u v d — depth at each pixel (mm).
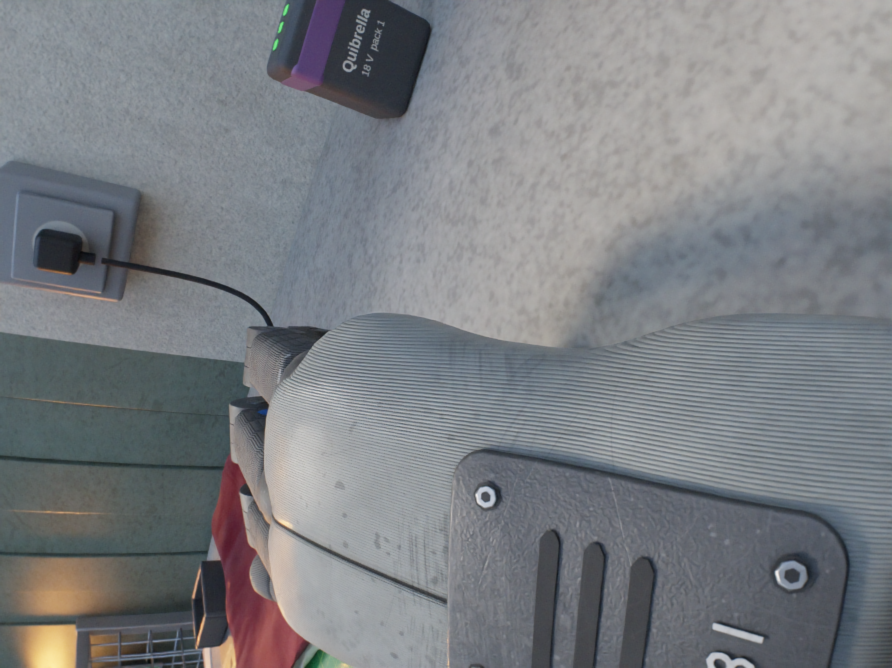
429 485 60
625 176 173
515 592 52
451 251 262
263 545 104
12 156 375
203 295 525
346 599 69
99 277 421
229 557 483
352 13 293
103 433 563
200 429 624
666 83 162
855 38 111
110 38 367
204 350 559
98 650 762
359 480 66
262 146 473
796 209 122
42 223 376
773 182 128
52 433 532
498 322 221
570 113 201
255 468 94
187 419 608
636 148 170
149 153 430
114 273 434
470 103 268
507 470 54
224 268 520
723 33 145
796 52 125
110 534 645
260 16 411
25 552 594
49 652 713
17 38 333
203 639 496
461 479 57
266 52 430
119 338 505
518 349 66
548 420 55
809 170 120
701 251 145
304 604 76
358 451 66
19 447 520
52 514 585
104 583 682
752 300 130
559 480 51
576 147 195
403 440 63
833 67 116
